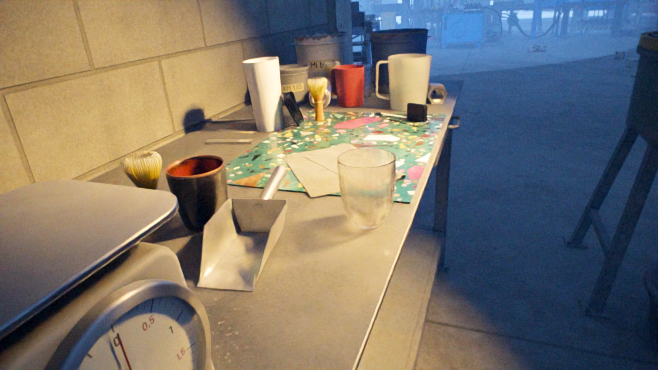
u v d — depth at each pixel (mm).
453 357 1360
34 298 186
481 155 3021
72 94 825
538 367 1296
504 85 5186
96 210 269
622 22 9340
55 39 781
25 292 191
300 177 766
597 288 1476
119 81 930
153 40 1013
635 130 1386
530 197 2362
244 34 1383
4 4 690
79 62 833
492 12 9775
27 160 753
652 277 1347
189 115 1163
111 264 256
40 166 777
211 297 470
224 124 1177
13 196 302
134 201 278
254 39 1444
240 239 581
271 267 516
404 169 770
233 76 1346
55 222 257
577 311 1507
